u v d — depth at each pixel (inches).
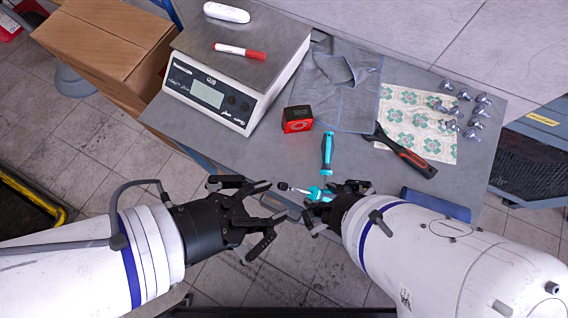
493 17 19.36
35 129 63.29
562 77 20.63
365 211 10.58
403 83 25.81
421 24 22.56
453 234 7.28
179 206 10.96
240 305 48.01
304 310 40.59
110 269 7.69
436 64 25.34
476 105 24.65
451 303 6.13
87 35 27.21
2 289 6.25
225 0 25.48
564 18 17.33
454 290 6.16
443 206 20.56
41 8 69.70
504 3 18.26
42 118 64.41
